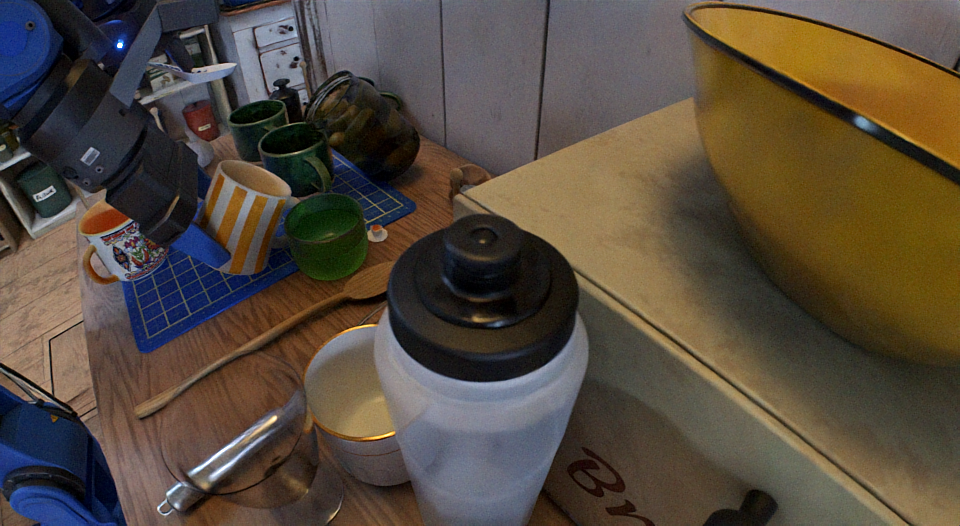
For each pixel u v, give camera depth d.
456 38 0.532
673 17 0.320
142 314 0.416
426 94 0.643
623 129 0.264
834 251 0.103
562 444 0.235
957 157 0.167
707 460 0.147
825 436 0.112
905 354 0.113
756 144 0.115
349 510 0.285
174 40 0.428
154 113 0.589
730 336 0.144
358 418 0.331
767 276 0.162
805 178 0.101
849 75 0.200
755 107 0.108
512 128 0.541
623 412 0.177
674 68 0.345
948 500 0.089
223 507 0.280
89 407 1.279
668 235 0.186
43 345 1.470
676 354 0.140
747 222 0.145
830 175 0.092
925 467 0.099
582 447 0.217
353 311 0.424
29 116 0.227
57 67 0.230
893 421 0.113
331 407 0.308
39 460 0.493
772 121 0.103
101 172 0.278
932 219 0.072
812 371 0.131
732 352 0.139
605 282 0.165
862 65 0.194
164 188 0.321
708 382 0.133
